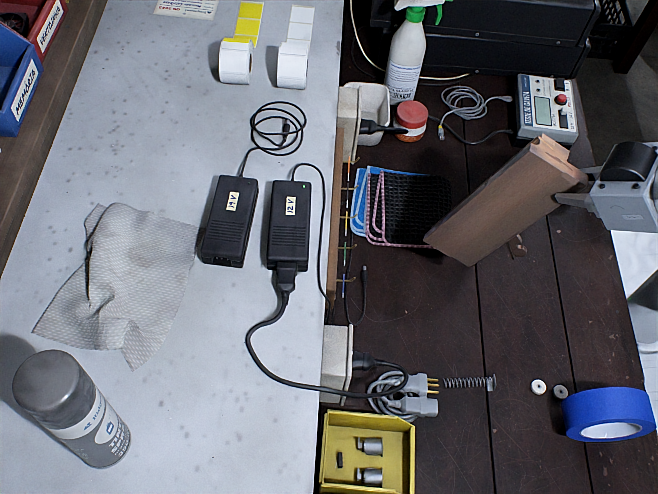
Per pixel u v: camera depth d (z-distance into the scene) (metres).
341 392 0.737
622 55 2.510
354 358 0.820
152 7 1.081
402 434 0.895
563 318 1.019
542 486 0.871
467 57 1.266
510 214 0.791
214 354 0.749
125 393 0.717
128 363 0.734
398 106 1.174
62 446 0.681
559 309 1.023
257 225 0.852
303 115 0.964
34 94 0.694
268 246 0.798
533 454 0.894
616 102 2.478
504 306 1.020
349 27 1.368
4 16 0.745
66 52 0.732
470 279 1.043
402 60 1.147
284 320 0.779
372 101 1.217
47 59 0.724
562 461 0.891
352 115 0.997
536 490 0.867
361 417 0.850
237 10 1.091
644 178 0.631
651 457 0.902
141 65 1.003
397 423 0.861
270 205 0.872
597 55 2.600
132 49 1.022
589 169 0.724
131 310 0.771
